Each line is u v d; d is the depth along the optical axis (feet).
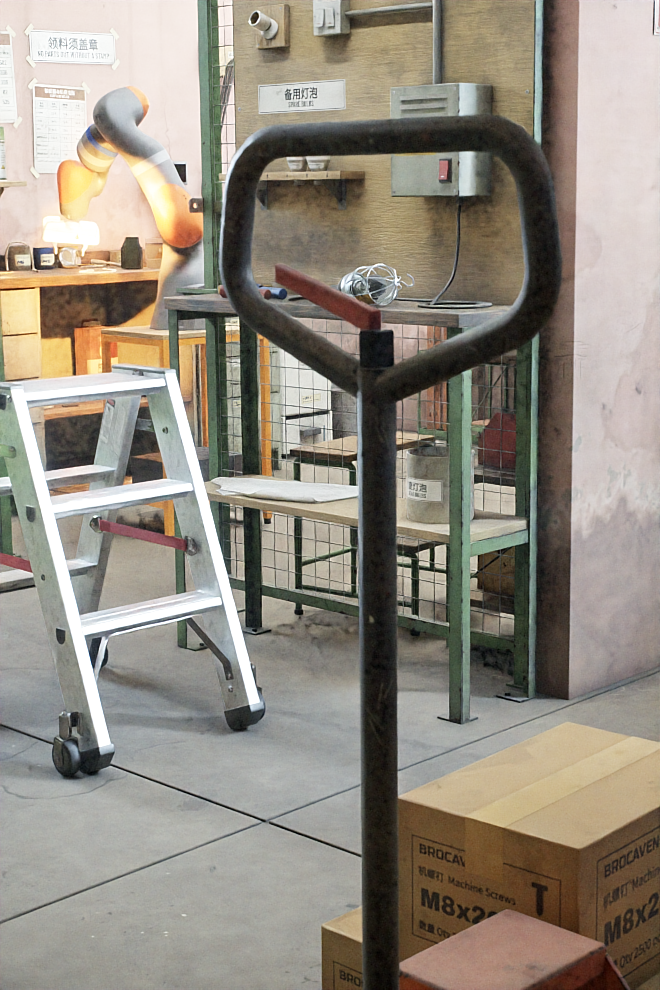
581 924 5.435
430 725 12.007
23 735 11.897
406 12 12.484
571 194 11.908
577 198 11.893
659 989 5.758
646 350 12.747
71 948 8.550
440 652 13.884
